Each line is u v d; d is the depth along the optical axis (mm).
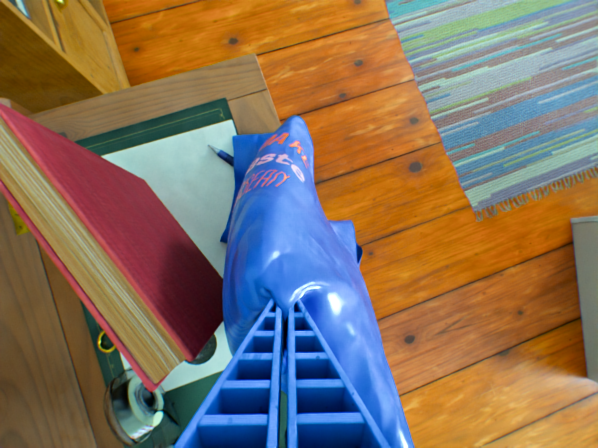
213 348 366
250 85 406
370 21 1267
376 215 1187
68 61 681
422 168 1221
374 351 122
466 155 1237
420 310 1164
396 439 103
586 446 1164
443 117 1246
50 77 705
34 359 351
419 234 1193
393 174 1209
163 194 382
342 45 1245
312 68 1225
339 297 124
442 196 1217
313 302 118
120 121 387
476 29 1299
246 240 143
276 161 222
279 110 1196
